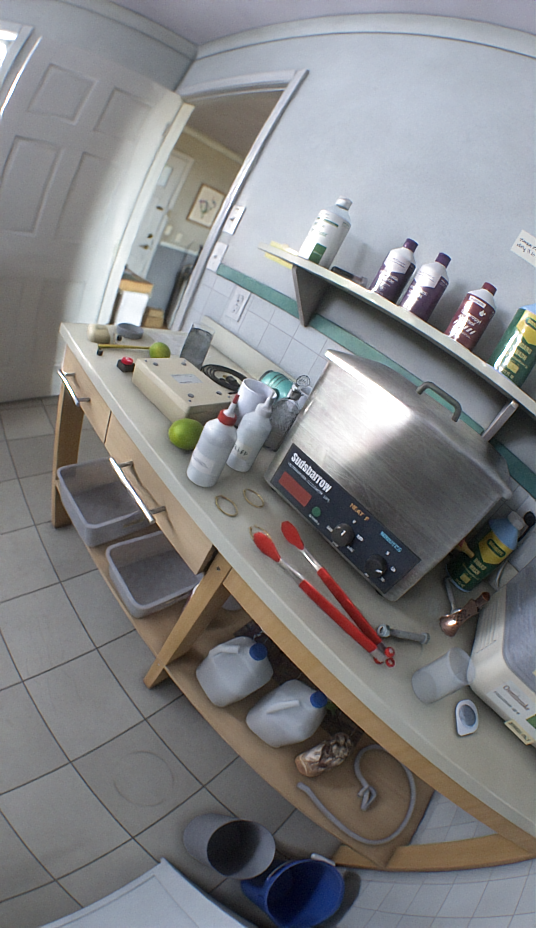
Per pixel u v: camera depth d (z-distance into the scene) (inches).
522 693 12.61
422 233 26.60
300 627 16.15
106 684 34.45
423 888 10.28
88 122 36.38
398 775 27.07
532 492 24.13
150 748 29.88
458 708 13.90
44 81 23.87
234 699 27.41
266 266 39.08
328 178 31.12
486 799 9.24
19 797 16.60
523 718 12.34
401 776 26.98
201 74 38.92
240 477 24.04
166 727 33.19
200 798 26.39
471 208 22.70
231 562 18.68
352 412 18.91
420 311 24.20
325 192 31.85
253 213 38.72
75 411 39.26
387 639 17.16
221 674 27.41
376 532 18.94
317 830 25.73
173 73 39.91
